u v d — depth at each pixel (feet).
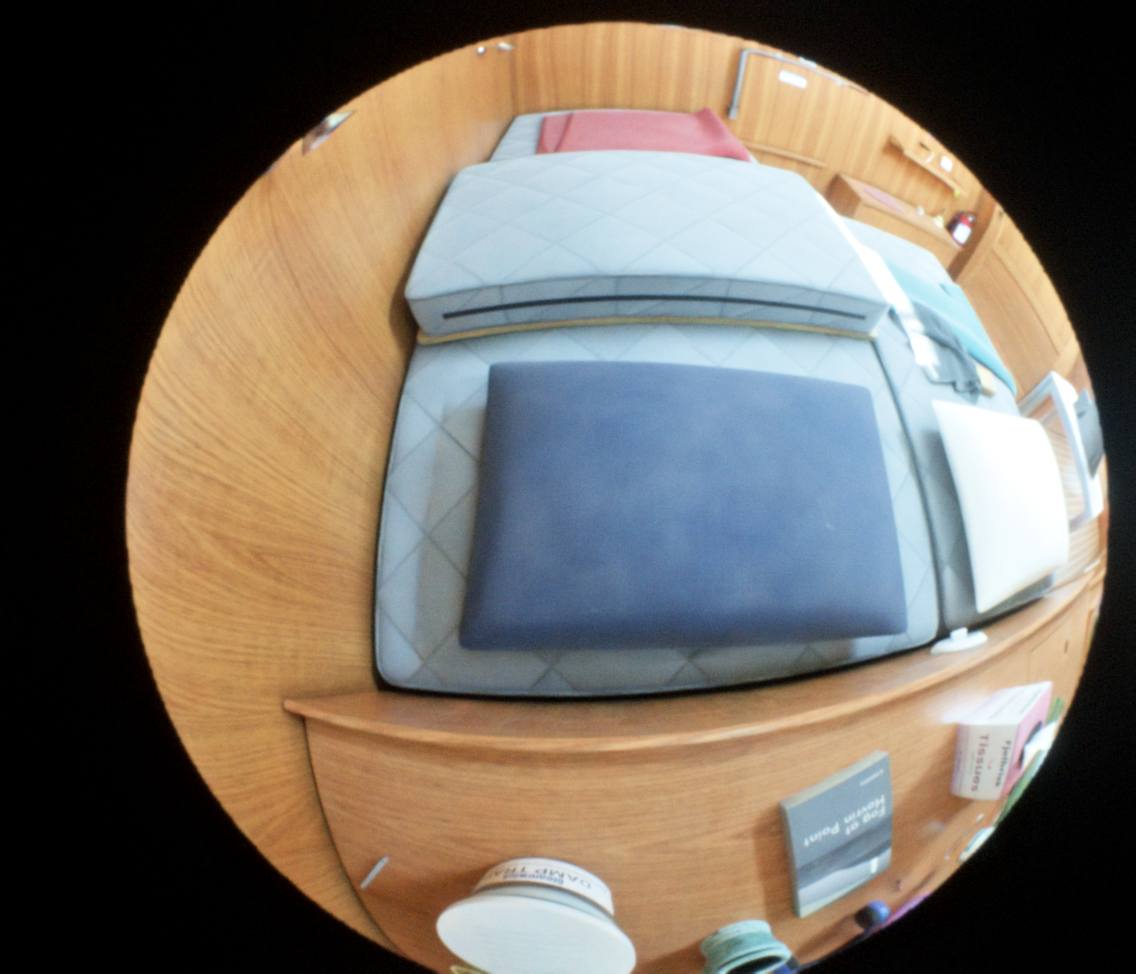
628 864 0.939
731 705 1.323
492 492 1.508
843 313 1.983
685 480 1.397
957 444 1.733
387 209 1.488
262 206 0.541
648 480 1.396
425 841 0.920
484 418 1.948
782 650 1.682
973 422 1.685
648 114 3.291
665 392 1.514
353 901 0.691
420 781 0.993
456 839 0.936
